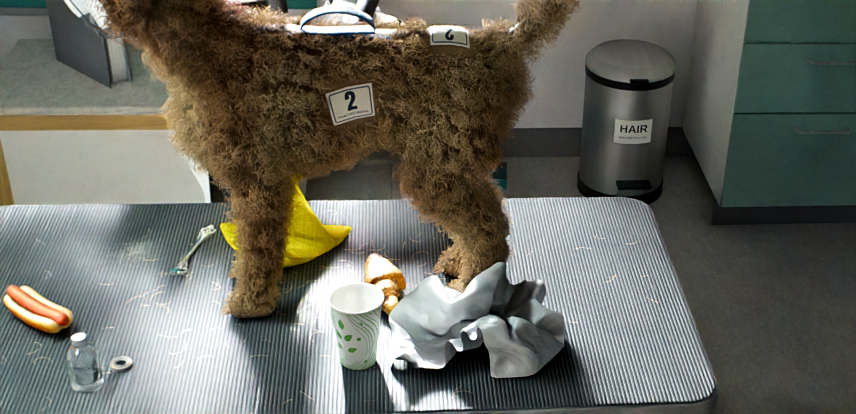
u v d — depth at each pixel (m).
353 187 3.988
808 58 3.525
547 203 2.231
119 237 2.059
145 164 3.477
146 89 3.476
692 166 4.233
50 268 1.969
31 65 3.577
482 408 1.722
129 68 3.593
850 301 3.555
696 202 4.015
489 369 1.799
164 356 1.787
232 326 1.859
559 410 1.734
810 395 3.167
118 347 1.800
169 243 2.051
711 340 3.355
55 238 2.047
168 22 1.618
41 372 1.742
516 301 1.908
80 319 1.855
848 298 3.568
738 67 3.546
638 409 1.750
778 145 3.683
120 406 1.687
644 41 3.910
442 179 1.774
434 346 1.833
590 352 1.847
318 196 3.926
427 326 1.825
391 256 2.051
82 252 2.014
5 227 2.069
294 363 1.788
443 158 1.738
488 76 1.715
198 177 2.421
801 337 3.388
